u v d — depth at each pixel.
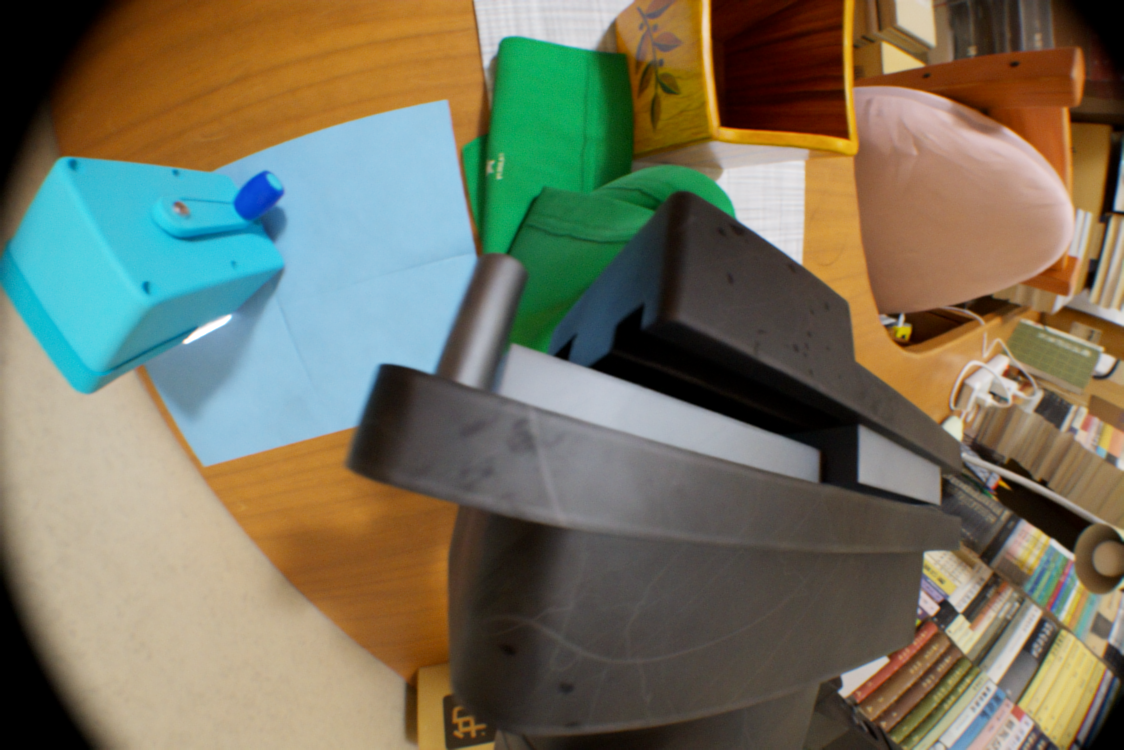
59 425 0.079
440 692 0.305
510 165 0.149
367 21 0.110
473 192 0.163
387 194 0.152
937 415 0.488
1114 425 0.398
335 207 0.146
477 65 0.137
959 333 0.427
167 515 0.140
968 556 0.455
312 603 0.248
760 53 0.135
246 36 0.091
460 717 0.281
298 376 0.173
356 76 0.122
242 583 0.185
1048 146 0.157
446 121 0.145
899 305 0.406
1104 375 0.677
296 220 0.141
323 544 0.224
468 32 0.128
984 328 0.443
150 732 0.067
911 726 0.268
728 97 0.168
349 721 0.223
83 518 0.082
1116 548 0.202
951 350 0.411
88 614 0.067
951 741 0.225
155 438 0.145
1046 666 0.232
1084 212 0.298
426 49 0.126
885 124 0.235
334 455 0.200
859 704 0.325
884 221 0.298
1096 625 0.222
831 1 0.088
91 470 0.094
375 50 0.119
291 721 0.164
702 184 0.099
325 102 0.122
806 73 0.116
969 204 0.220
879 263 0.351
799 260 0.243
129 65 0.067
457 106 0.144
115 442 0.113
